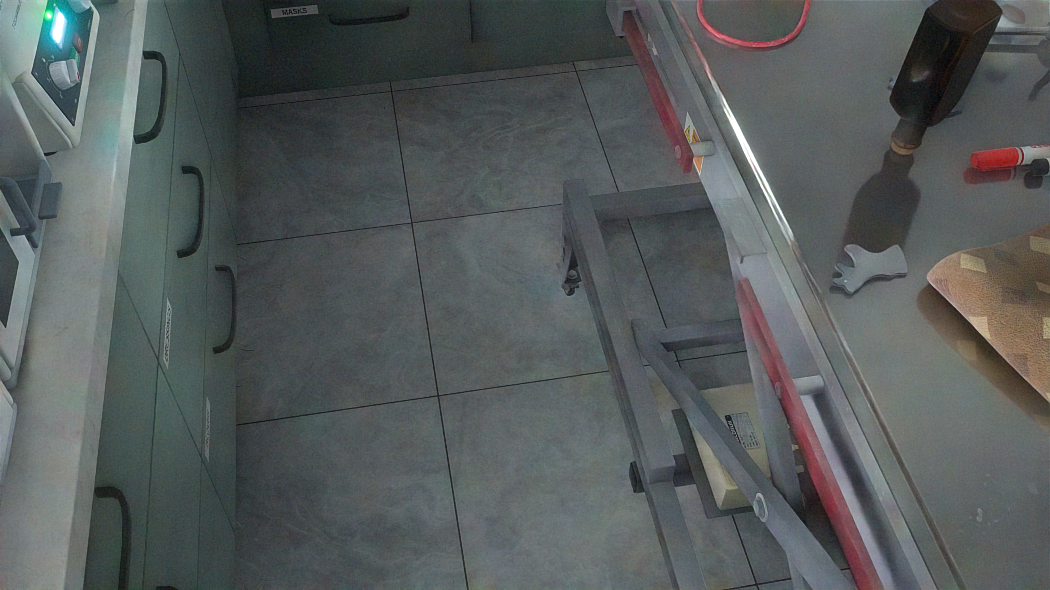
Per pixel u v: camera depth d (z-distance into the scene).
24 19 1.104
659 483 1.588
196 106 1.863
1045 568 0.758
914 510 0.778
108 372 1.101
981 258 0.920
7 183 0.930
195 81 1.885
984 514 0.787
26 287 0.998
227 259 1.973
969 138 1.081
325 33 2.492
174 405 1.381
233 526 1.676
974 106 1.117
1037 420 0.844
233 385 1.853
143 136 1.355
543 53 2.728
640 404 1.633
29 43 1.110
